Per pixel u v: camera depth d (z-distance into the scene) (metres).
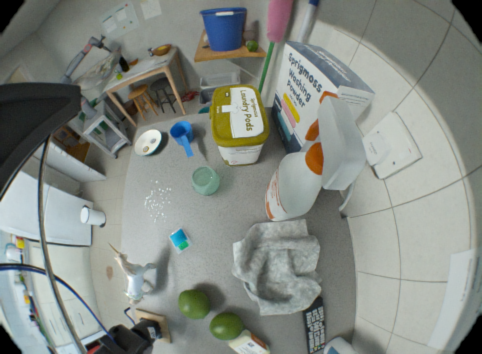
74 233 0.785
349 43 0.152
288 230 0.282
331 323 0.184
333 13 0.135
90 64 0.826
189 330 0.194
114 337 0.077
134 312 0.197
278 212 0.215
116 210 1.189
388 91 0.123
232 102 0.274
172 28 0.923
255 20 0.596
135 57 1.097
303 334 0.181
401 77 0.085
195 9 0.770
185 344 0.174
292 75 0.229
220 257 0.267
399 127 0.112
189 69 1.520
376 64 0.121
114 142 1.329
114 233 1.092
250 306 0.224
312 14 0.180
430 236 0.067
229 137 0.237
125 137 1.361
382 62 0.106
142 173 0.344
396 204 0.148
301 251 0.259
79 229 0.870
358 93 0.136
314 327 0.173
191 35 1.074
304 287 0.221
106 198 1.238
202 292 0.236
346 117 0.085
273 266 0.244
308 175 0.136
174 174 0.340
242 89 0.293
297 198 0.158
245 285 0.226
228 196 0.318
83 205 1.002
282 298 0.222
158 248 0.271
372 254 0.194
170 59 1.000
